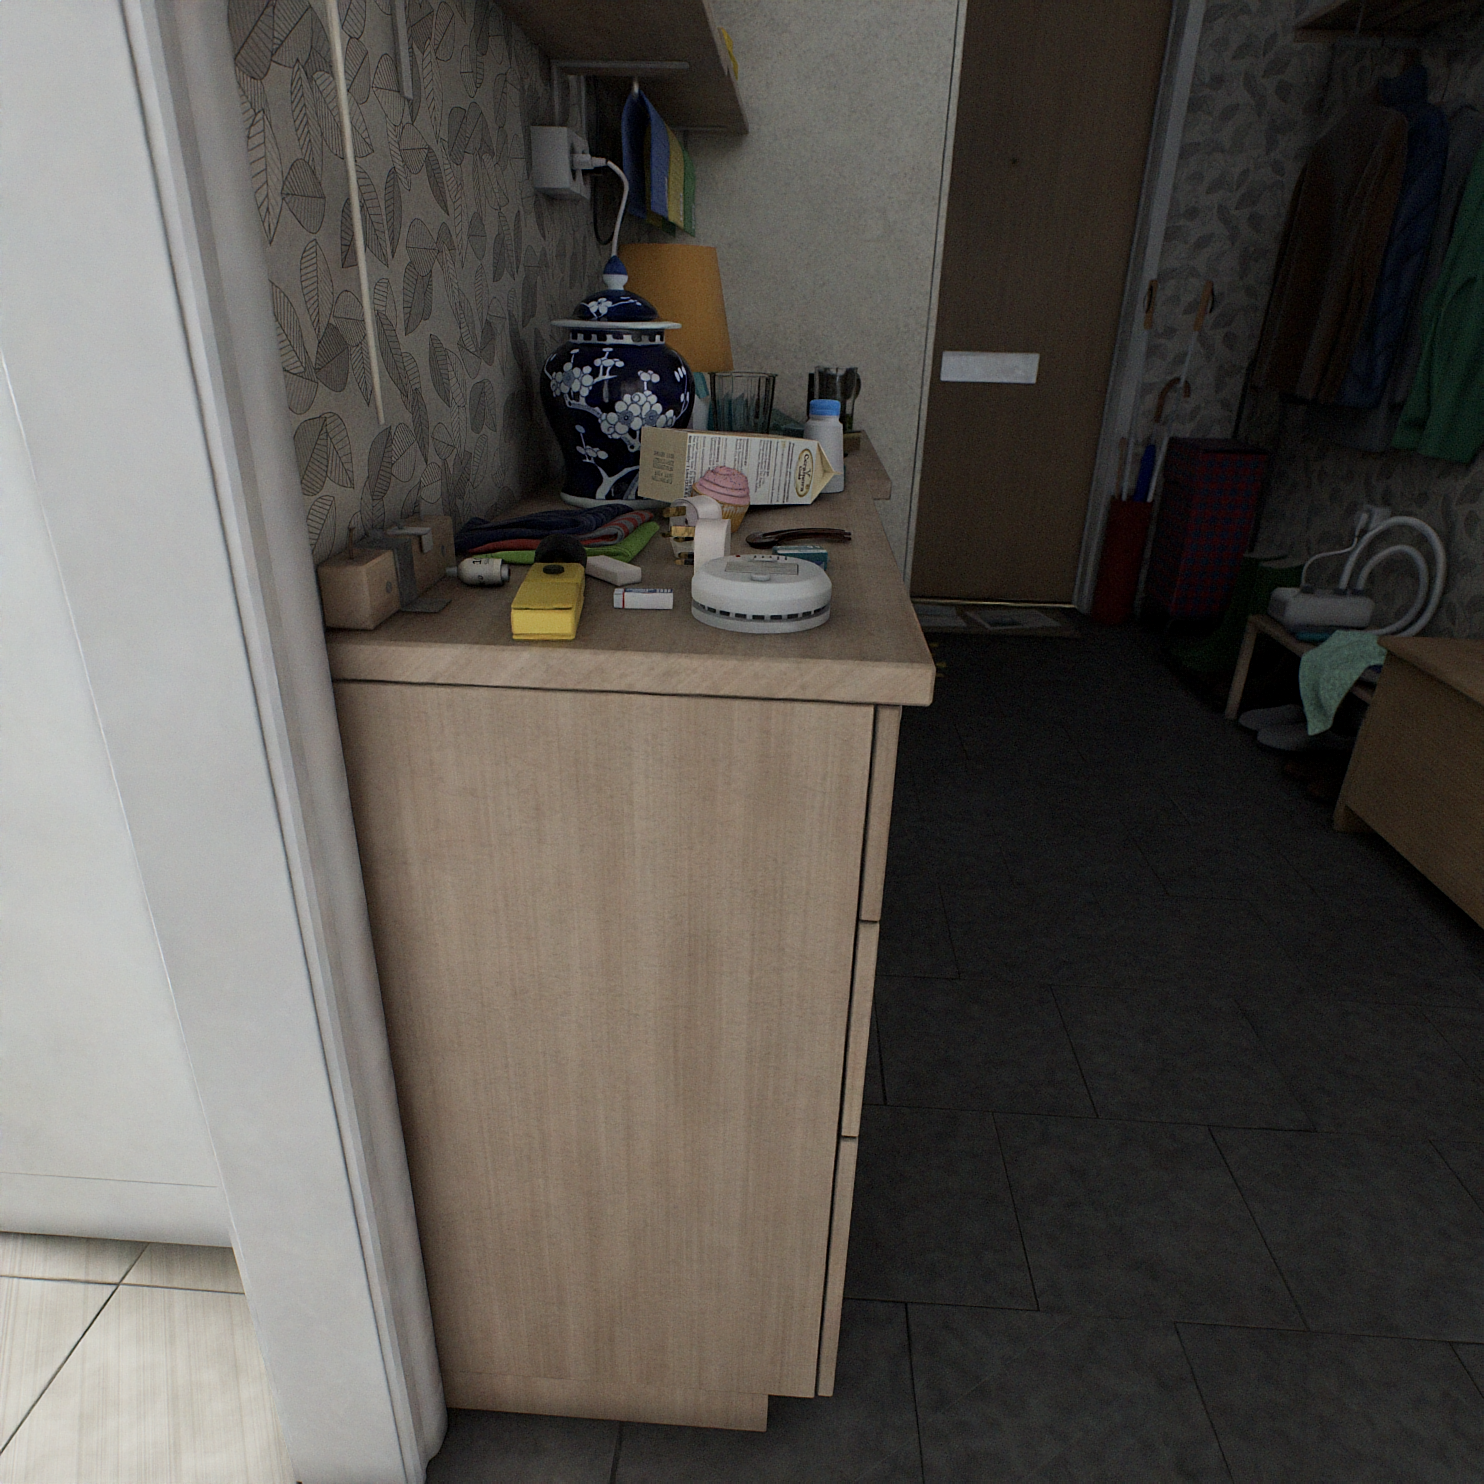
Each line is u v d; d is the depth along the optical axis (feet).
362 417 2.350
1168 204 10.315
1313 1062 4.866
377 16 2.330
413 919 2.434
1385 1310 3.648
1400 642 6.406
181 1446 3.116
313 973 2.207
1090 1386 3.359
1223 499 10.298
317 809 2.137
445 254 2.842
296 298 2.019
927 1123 4.436
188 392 1.685
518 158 3.509
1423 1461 3.168
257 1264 2.604
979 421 11.686
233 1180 2.478
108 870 3.068
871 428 6.946
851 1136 2.667
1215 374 11.014
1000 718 8.934
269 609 1.890
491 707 2.184
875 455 5.624
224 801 2.019
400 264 2.529
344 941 2.288
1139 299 10.697
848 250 6.494
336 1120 2.380
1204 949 5.720
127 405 1.701
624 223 5.601
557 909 2.396
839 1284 2.890
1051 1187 4.128
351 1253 2.564
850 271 6.544
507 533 2.842
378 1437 2.888
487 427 3.300
